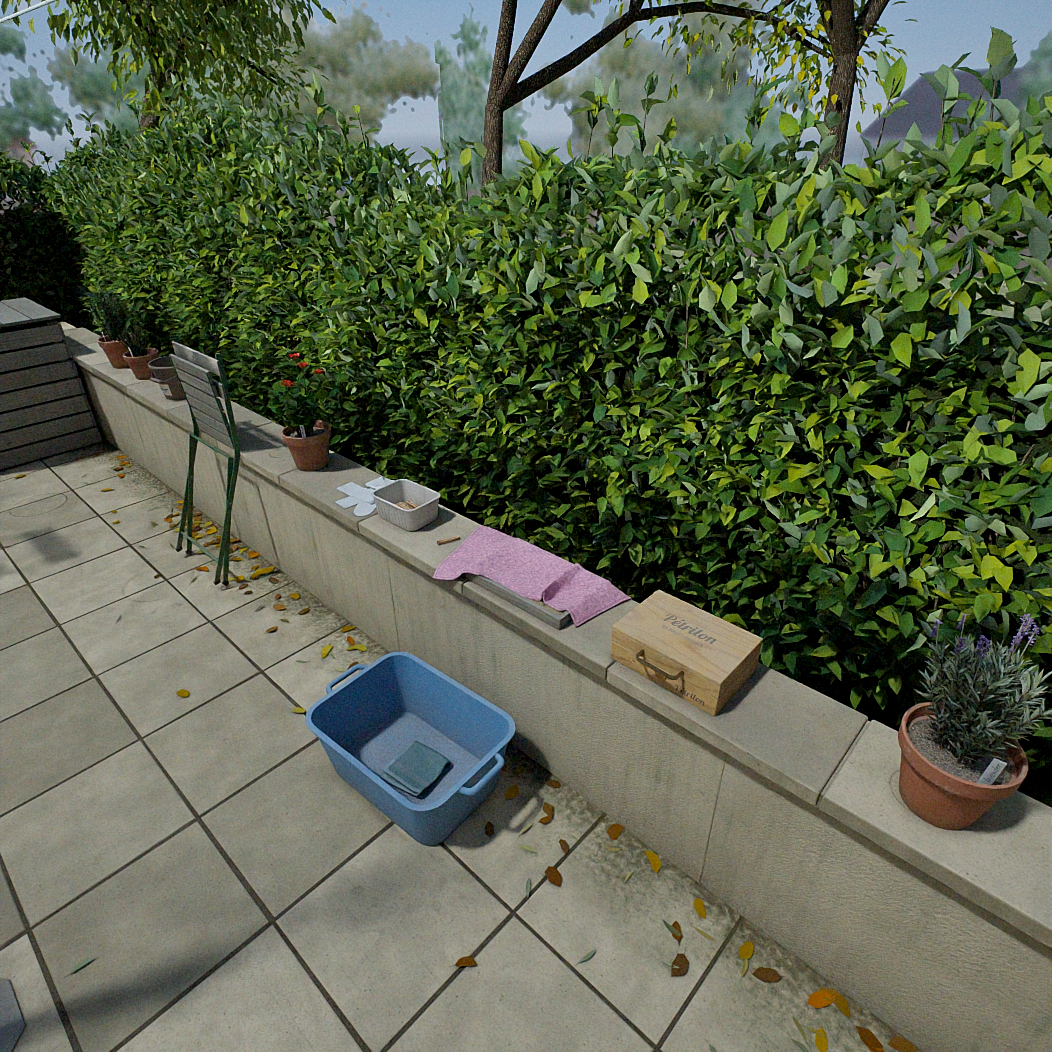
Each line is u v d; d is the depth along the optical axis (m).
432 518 2.130
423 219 2.258
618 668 1.551
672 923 1.587
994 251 1.132
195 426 2.833
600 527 1.990
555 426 2.039
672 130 1.799
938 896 1.195
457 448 2.320
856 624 1.527
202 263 3.419
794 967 1.501
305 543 2.584
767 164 1.706
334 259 2.559
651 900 1.635
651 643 1.479
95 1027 1.417
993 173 1.187
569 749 1.844
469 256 1.907
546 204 1.779
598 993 1.462
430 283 2.077
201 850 1.765
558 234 1.762
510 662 1.886
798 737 1.370
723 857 1.564
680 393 1.665
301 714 2.174
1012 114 1.217
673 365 1.790
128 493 3.529
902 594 1.608
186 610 2.653
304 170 2.540
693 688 1.430
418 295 2.283
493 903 1.634
